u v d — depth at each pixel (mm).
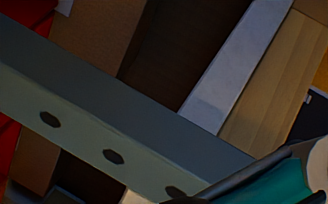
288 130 456
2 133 745
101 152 353
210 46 730
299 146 93
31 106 354
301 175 88
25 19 640
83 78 357
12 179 960
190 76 766
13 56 351
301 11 575
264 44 492
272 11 524
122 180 360
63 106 344
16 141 821
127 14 663
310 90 543
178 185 344
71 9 688
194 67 756
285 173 88
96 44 703
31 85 345
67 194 974
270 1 533
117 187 936
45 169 864
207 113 423
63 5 689
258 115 456
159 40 754
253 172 89
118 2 658
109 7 667
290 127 459
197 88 436
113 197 953
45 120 356
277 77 490
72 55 366
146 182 353
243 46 482
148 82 798
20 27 368
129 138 340
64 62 360
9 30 363
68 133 355
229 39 482
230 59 467
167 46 754
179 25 731
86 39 704
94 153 356
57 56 362
